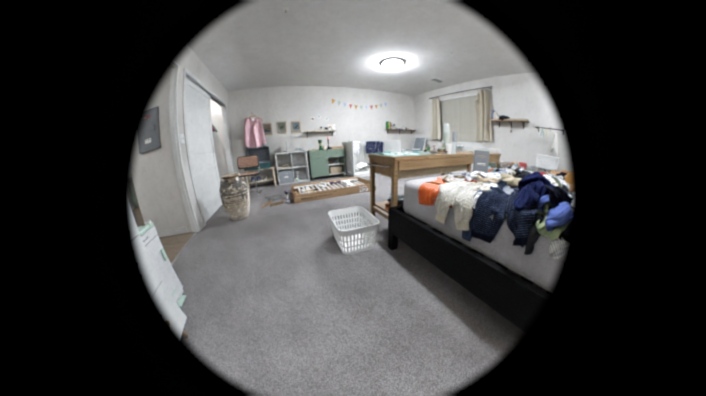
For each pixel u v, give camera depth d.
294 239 1.598
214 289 0.920
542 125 2.028
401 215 1.166
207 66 1.896
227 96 3.239
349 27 1.700
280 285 1.026
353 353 0.607
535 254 0.445
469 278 0.692
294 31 1.663
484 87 2.902
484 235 0.647
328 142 4.216
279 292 0.967
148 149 1.218
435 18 1.351
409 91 4.691
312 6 1.226
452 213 0.847
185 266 1.092
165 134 1.311
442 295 0.873
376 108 4.815
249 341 0.621
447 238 0.837
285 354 0.587
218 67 2.064
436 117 4.433
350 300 0.913
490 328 0.585
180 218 1.609
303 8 1.238
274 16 1.277
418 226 1.016
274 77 3.106
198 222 1.735
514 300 0.464
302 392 0.422
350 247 1.320
